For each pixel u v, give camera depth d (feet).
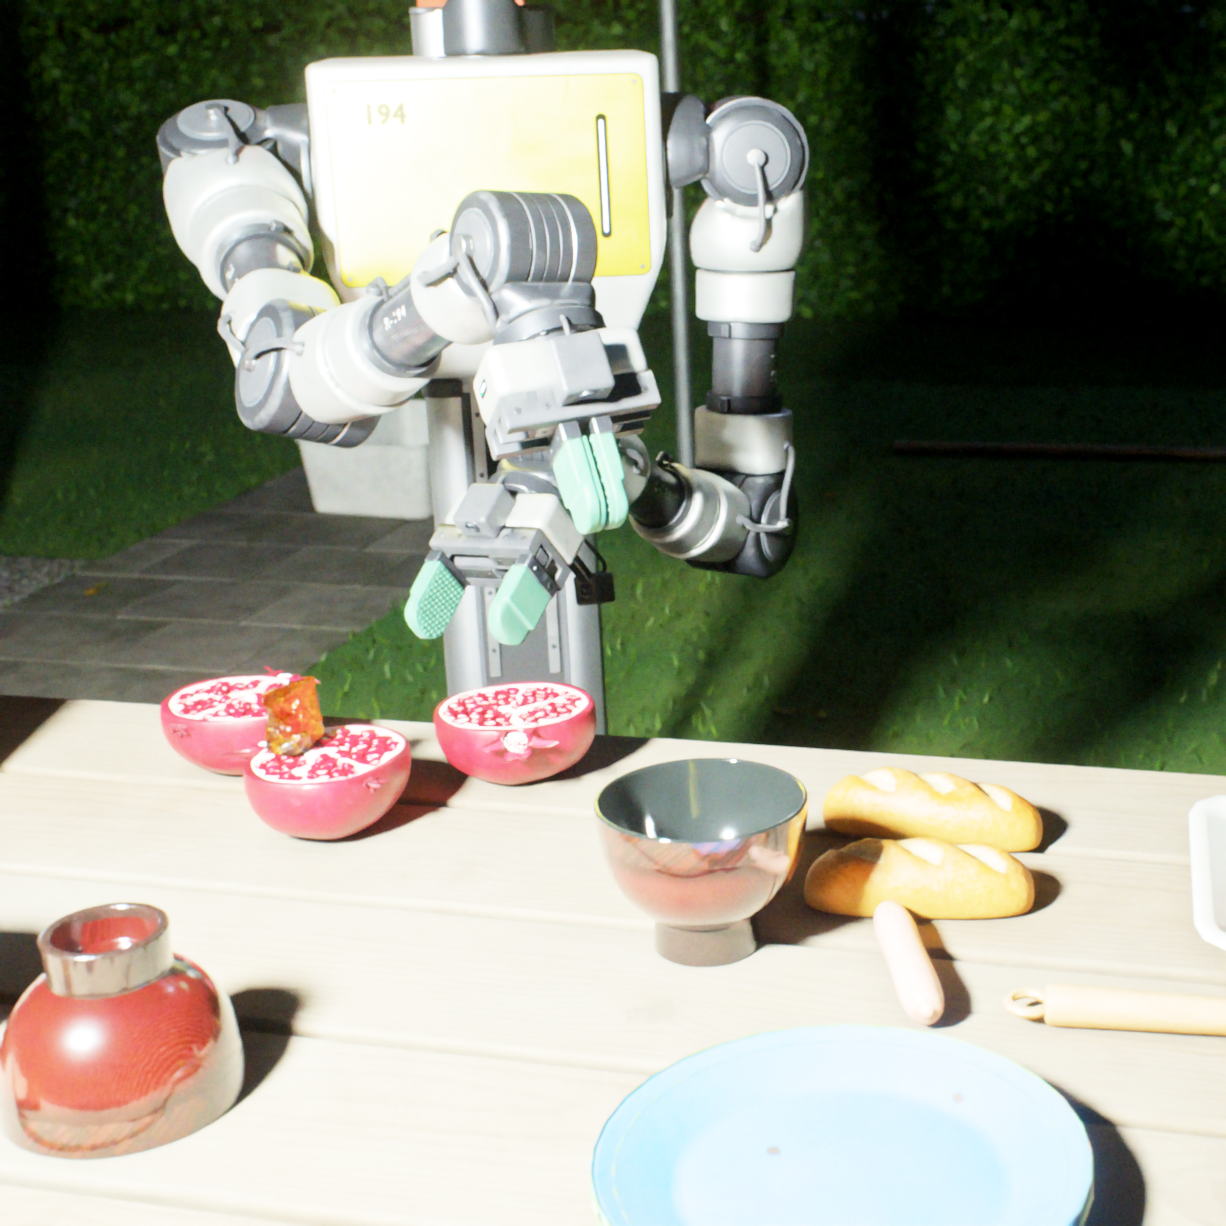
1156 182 24.785
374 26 26.678
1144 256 25.218
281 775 4.034
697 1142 2.912
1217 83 24.613
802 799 3.534
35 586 14.889
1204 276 25.166
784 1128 2.943
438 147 5.285
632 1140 2.870
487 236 3.762
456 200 5.329
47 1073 2.976
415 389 4.335
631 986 3.478
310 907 3.819
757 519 5.673
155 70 27.841
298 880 3.939
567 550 4.728
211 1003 3.120
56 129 28.248
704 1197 2.777
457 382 6.115
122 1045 2.989
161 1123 3.007
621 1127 2.888
